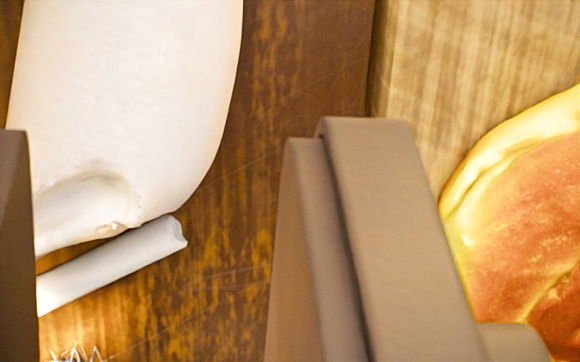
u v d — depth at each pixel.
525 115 0.297
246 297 0.316
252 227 0.299
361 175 0.059
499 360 0.059
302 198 0.059
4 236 0.056
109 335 0.307
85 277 0.278
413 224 0.055
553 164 0.286
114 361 0.314
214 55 0.212
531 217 0.286
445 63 0.286
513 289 0.289
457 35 0.281
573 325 0.294
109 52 0.202
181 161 0.223
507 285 0.289
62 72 0.207
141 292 0.301
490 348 0.060
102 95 0.207
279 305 0.067
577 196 0.281
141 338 0.312
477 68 0.290
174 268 0.299
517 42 0.289
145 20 0.199
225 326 0.321
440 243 0.054
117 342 0.310
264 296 0.318
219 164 0.281
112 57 0.203
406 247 0.054
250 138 0.279
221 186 0.286
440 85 0.290
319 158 0.062
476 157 0.300
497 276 0.290
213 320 0.317
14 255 0.060
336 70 0.275
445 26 0.278
